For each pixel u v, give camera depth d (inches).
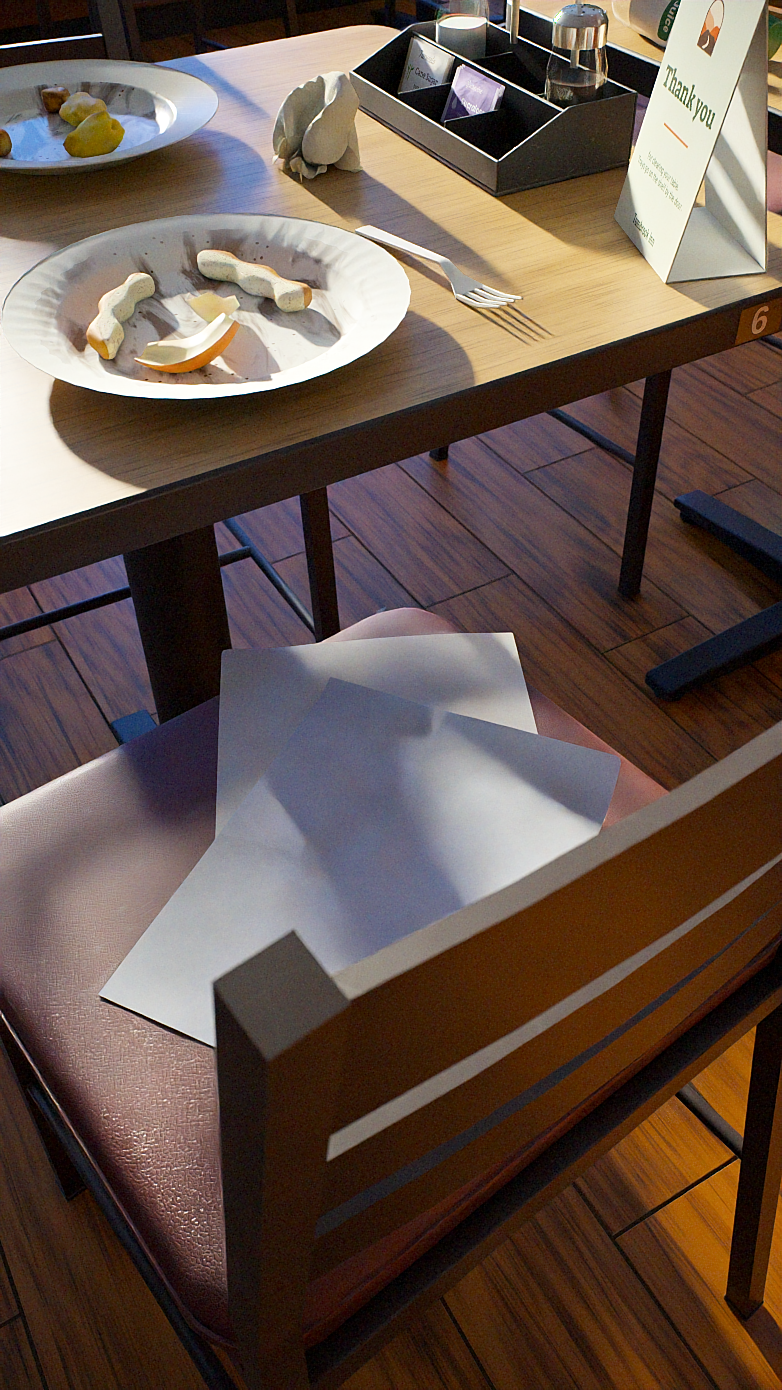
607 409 80.27
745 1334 38.88
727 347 28.27
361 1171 15.13
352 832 29.64
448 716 31.84
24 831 29.79
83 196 32.79
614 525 70.77
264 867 28.86
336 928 27.59
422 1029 12.09
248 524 71.47
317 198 32.50
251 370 25.70
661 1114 44.21
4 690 61.30
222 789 30.63
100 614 65.59
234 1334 20.25
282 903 28.08
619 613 64.93
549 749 30.57
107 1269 40.62
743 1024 28.11
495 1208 24.78
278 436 23.86
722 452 76.22
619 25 43.27
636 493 61.74
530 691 33.21
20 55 47.01
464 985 12.00
